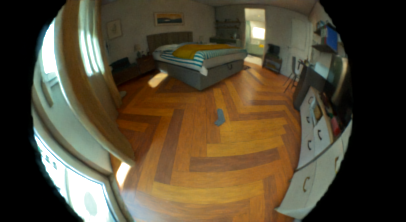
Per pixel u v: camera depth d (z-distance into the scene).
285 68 2.052
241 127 0.883
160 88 1.685
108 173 0.441
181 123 0.998
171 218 0.264
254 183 0.419
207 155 0.693
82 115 0.236
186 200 0.398
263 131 0.791
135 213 0.234
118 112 1.191
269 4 1.165
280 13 1.124
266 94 1.328
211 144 0.774
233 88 1.525
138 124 0.999
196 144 0.787
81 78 0.248
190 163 0.645
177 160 0.669
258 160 0.567
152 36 2.154
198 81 1.359
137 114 1.143
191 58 1.150
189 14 2.474
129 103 1.368
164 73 2.366
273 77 1.970
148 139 0.836
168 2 1.797
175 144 0.795
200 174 0.565
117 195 0.317
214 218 0.257
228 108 1.136
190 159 0.674
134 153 0.697
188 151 0.735
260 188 0.365
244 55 1.910
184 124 0.984
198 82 1.369
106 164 0.473
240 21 2.530
